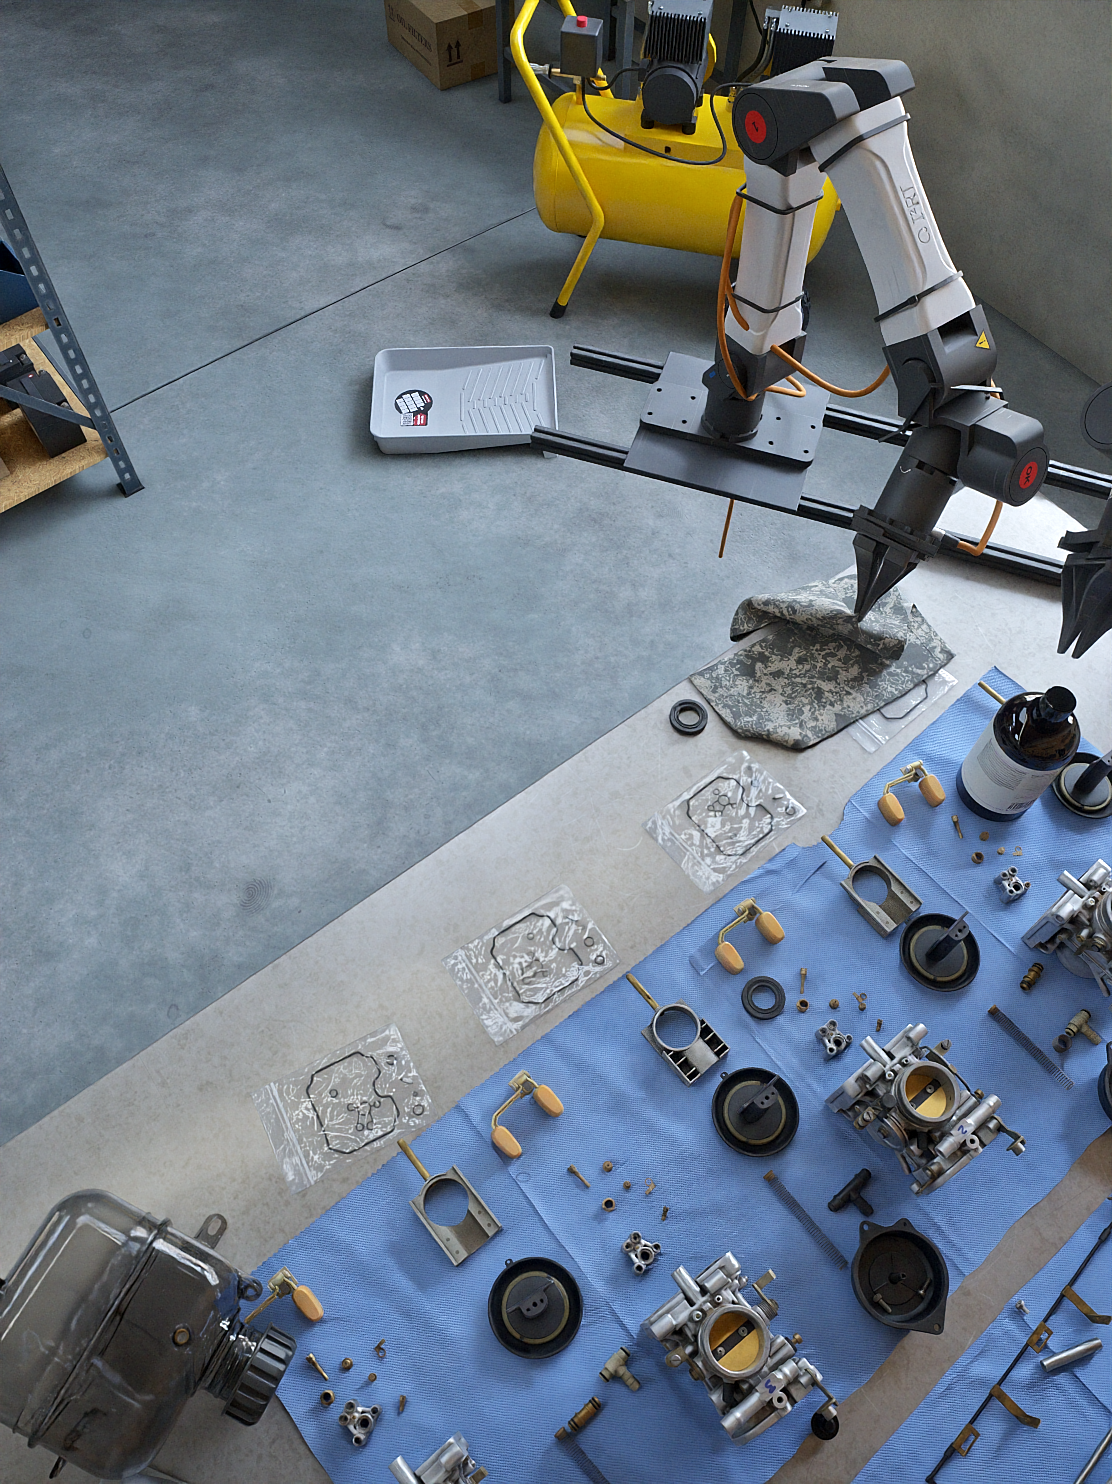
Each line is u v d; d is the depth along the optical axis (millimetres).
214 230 2855
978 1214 867
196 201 2917
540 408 2486
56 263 2790
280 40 3326
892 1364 814
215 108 3139
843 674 1109
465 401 2532
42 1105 1763
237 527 2358
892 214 868
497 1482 774
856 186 877
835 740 1081
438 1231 846
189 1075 915
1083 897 926
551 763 2085
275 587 2280
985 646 1138
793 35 2119
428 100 3161
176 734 2107
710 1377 759
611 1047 931
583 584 2292
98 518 2368
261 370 2595
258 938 1910
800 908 994
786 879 1007
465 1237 854
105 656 2193
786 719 1079
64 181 2965
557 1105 887
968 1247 855
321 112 3128
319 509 2384
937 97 2530
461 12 3042
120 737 2102
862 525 975
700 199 2374
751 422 1209
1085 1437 788
